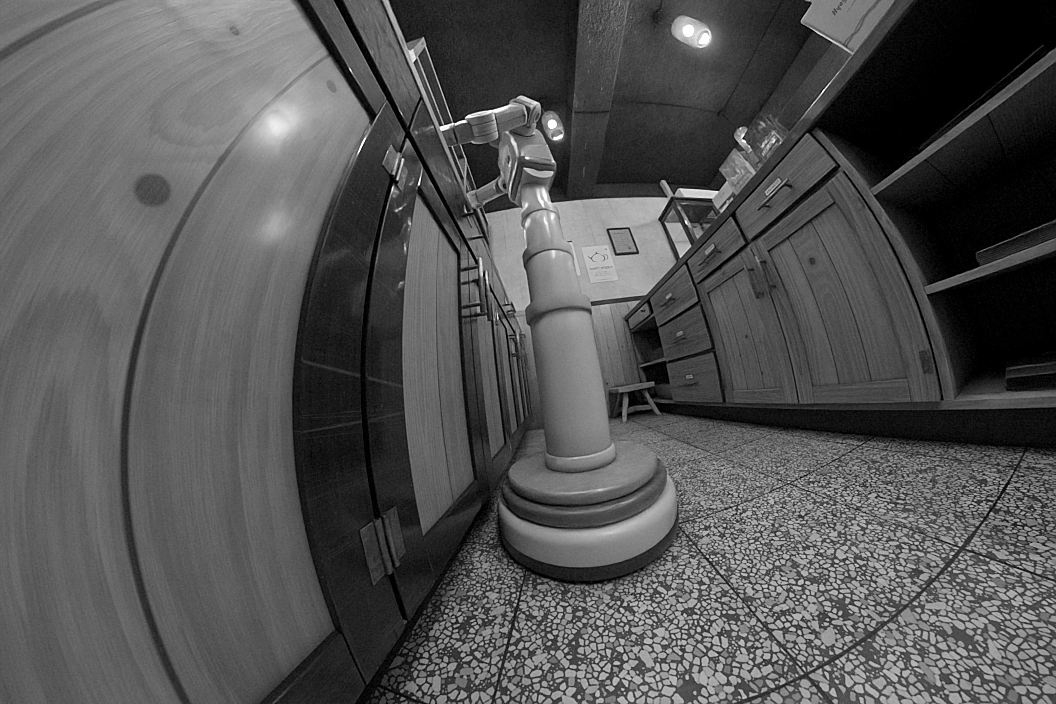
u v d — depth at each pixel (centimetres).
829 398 35.0
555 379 43.7
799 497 23.5
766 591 12.3
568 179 206.6
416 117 25.4
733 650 8.3
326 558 7.9
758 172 43.9
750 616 10.7
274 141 7.2
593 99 122.1
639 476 31.3
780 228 43.6
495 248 228.6
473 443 38.4
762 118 37.9
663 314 130.3
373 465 14.5
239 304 6.9
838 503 16.9
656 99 129.6
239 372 6.7
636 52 93.4
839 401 32.0
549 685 10.1
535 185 57.4
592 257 216.2
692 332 102.9
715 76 97.0
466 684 10.2
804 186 31.8
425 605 20.2
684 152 182.3
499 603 21.7
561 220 229.5
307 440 9.6
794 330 45.9
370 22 10.8
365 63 12.4
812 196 30.7
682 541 27.2
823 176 26.0
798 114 89.4
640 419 148.1
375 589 10.0
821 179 27.0
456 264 45.5
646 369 184.7
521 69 110.2
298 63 6.6
